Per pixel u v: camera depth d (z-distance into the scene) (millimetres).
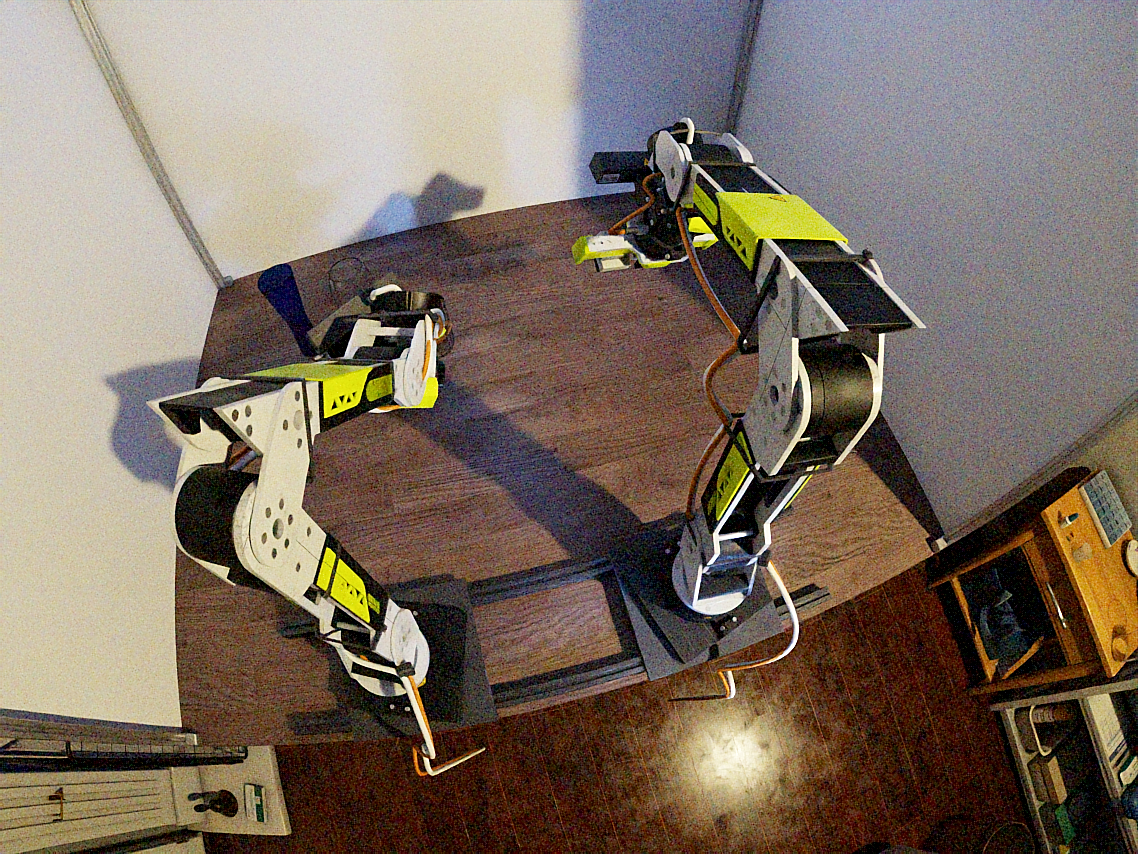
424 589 611
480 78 791
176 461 698
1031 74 332
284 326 884
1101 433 363
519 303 909
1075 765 823
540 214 1055
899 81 531
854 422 283
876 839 947
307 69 664
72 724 294
